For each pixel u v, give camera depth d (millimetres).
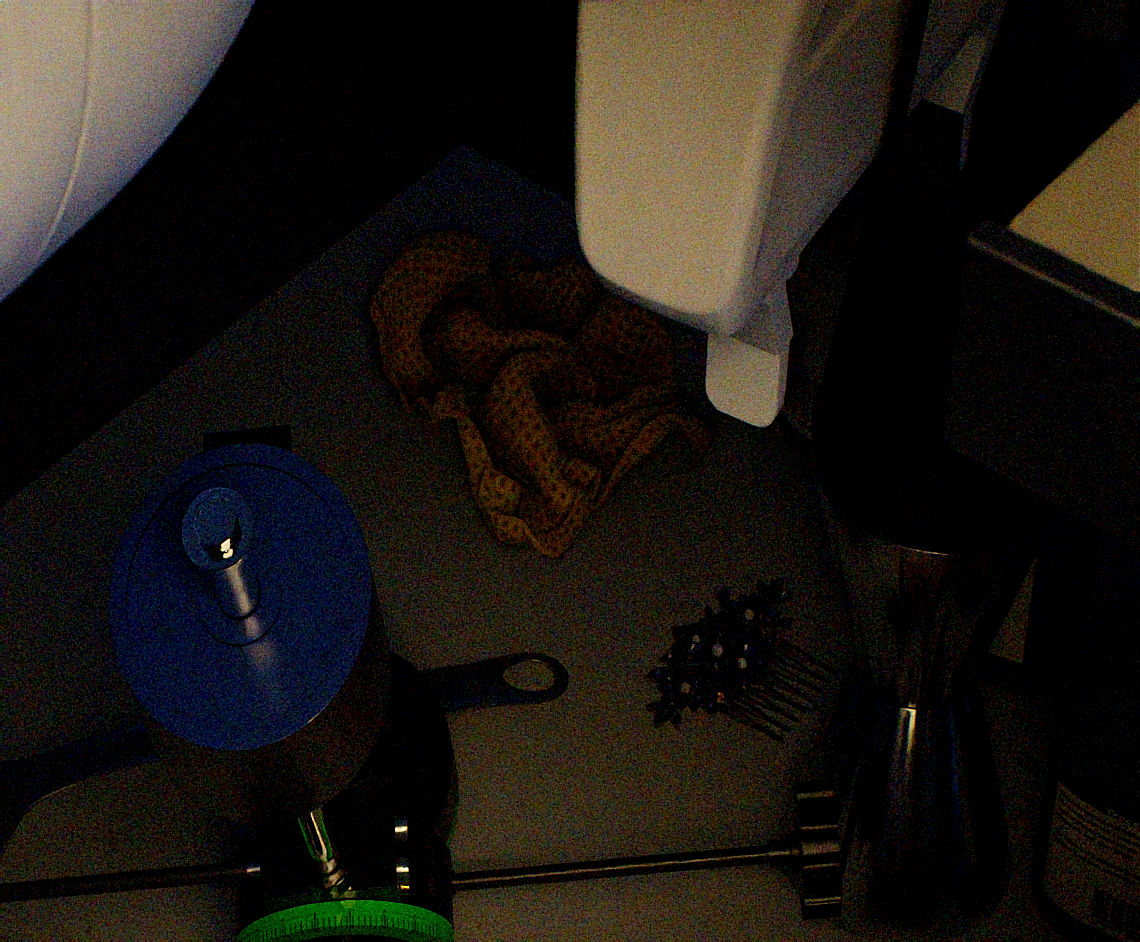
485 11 3247
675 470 1391
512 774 1264
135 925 1214
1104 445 439
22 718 1296
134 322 3054
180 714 869
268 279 3095
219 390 1442
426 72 3339
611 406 1373
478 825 1245
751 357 688
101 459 1410
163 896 1224
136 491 1394
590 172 628
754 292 630
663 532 1363
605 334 1404
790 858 1153
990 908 1199
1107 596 1324
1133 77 1144
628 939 1200
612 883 1221
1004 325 443
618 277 635
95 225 3168
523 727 1282
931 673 1144
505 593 1339
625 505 1376
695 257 621
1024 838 1230
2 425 2951
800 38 597
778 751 1268
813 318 1338
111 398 2974
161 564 884
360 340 1464
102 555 1365
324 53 3372
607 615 1327
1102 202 453
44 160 338
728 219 613
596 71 619
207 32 363
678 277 626
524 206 1533
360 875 1073
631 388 1410
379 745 1178
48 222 350
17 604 1345
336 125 3276
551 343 1387
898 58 666
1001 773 1255
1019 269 437
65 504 1390
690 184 615
